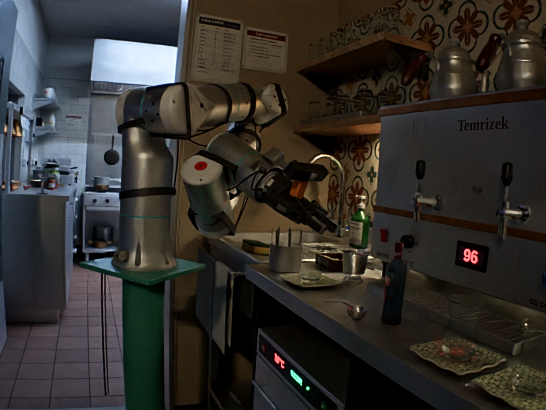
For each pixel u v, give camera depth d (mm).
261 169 950
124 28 4667
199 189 975
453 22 1352
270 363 1153
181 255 1850
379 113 1185
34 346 2436
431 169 996
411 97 1562
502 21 1159
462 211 901
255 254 1407
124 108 978
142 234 970
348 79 1965
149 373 1005
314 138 2019
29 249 2784
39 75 4497
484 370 582
